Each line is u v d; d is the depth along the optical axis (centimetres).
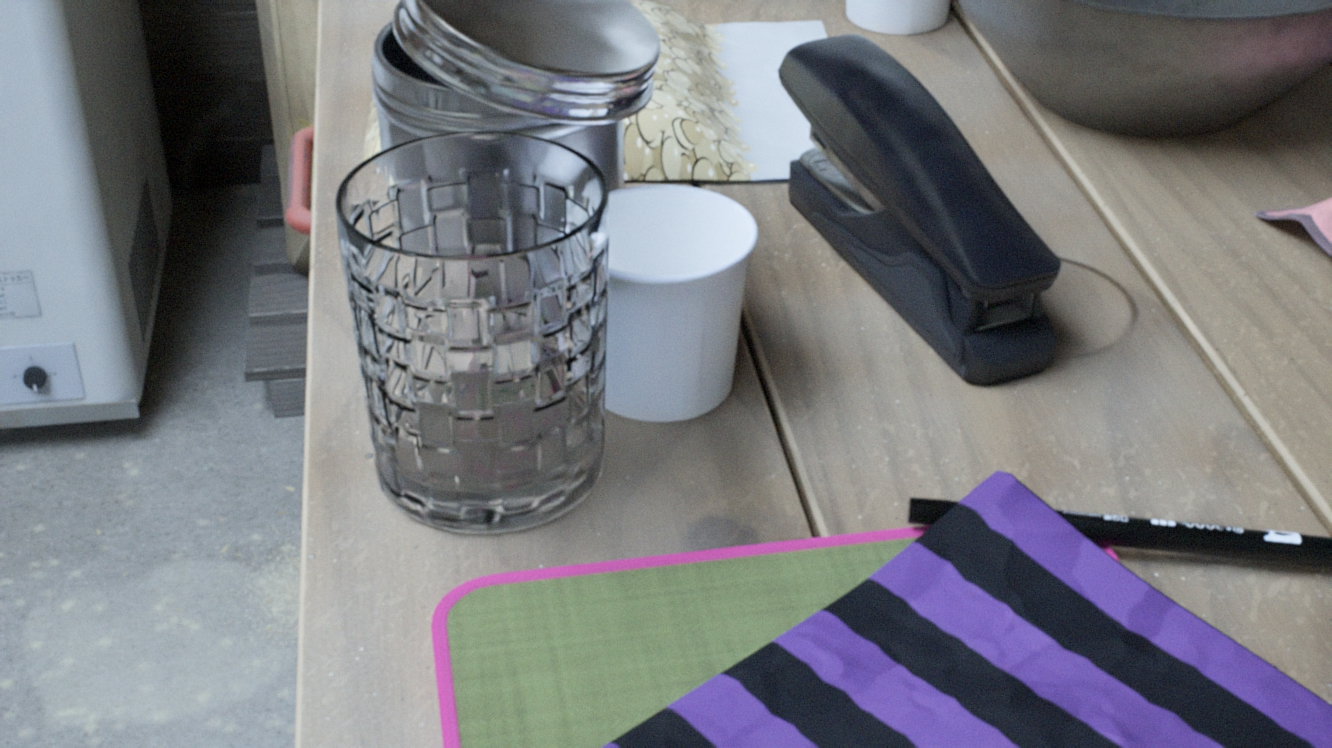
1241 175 73.2
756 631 49.5
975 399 59.8
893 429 58.4
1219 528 52.2
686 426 58.4
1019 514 52.2
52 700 161.1
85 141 174.6
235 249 228.6
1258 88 71.8
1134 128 75.2
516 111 55.9
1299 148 75.2
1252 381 60.7
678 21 81.9
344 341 62.6
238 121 238.3
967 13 76.0
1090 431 58.3
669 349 56.7
